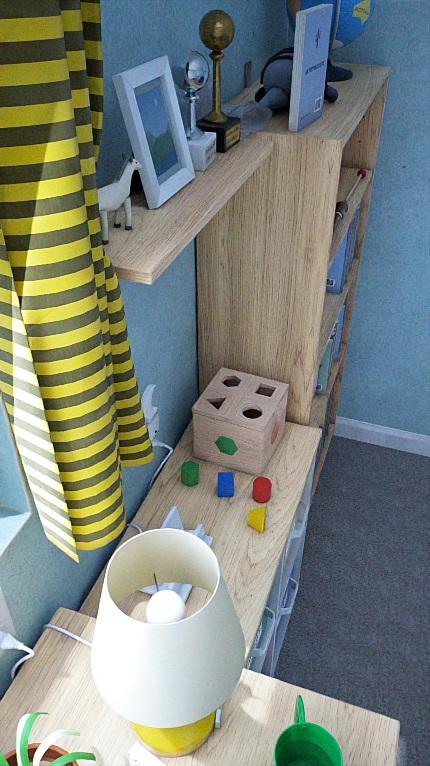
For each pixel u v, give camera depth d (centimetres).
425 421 221.7
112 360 76.9
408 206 181.0
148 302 114.5
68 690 89.8
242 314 136.9
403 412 222.6
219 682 70.6
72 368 64.8
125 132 93.2
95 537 79.0
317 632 173.1
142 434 86.6
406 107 166.4
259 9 140.3
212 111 103.0
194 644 65.9
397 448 231.2
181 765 82.0
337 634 172.7
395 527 202.5
